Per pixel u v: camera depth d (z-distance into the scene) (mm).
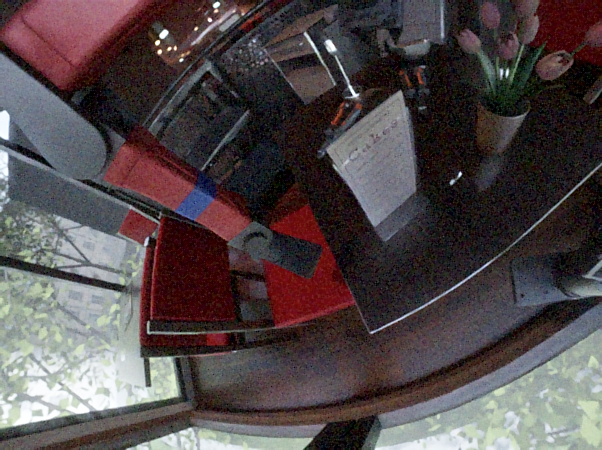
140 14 71
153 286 428
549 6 216
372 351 855
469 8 646
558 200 176
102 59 80
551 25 243
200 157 1152
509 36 91
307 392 913
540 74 95
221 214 254
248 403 1044
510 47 92
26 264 666
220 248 683
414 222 305
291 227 775
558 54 75
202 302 518
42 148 76
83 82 82
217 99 1299
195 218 238
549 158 195
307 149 507
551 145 196
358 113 439
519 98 162
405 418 546
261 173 1517
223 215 256
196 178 213
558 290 143
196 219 241
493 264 701
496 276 675
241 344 765
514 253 654
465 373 548
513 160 234
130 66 2522
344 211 382
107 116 112
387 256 310
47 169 989
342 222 376
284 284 695
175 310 440
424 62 415
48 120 69
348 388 826
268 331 1195
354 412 696
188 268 540
